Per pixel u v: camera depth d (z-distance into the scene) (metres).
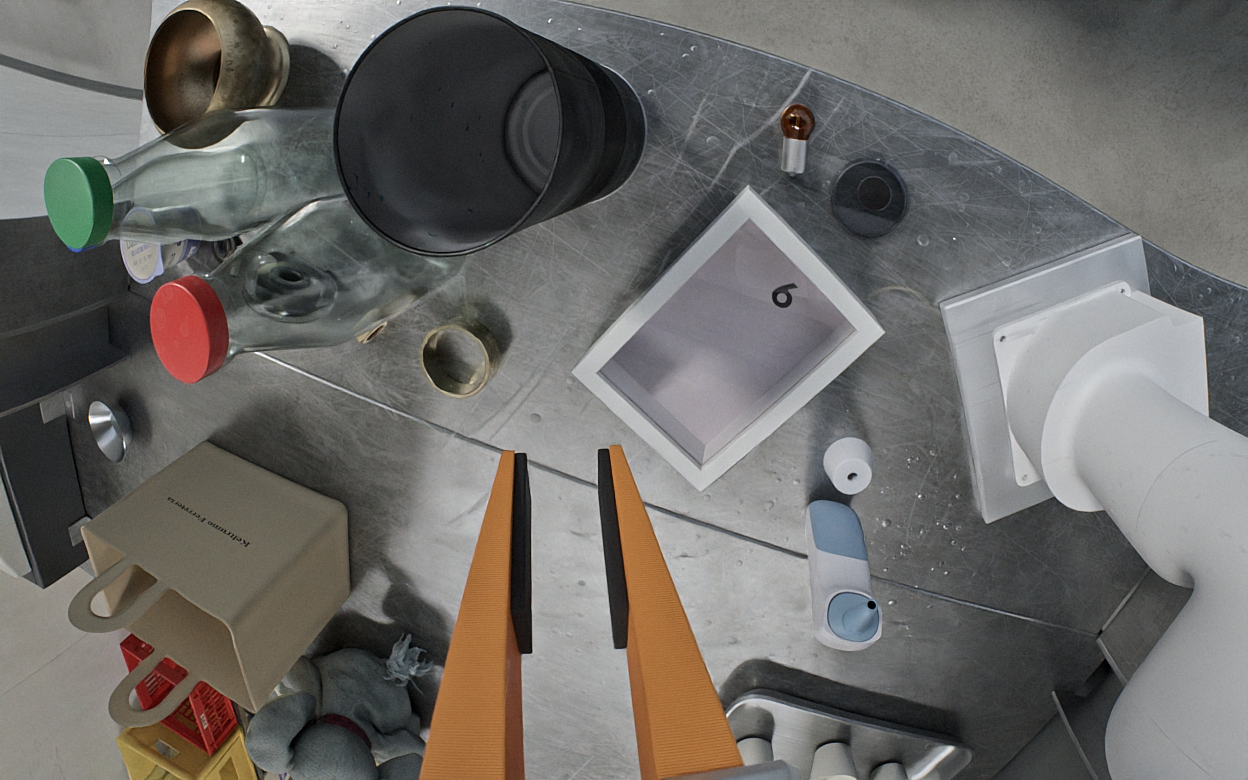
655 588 0.081
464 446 0.513
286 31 0.418
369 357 0.503
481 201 0.346
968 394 0.400
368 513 0.563
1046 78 1.054
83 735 1.338
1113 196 1.100
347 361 0.509
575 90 0.239
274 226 0.481
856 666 0.516
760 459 0.465
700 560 0.506
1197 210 1.053
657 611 0.078
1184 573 0.208
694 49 0.375
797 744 0.565
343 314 0.495
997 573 0.457
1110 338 0.294
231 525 0.488
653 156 0.406
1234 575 0.172
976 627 0.479
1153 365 0.290
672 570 0.514
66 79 1.374
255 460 0.576
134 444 0.629
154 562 0.412
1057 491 0.333
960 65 1.103
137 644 1.361
